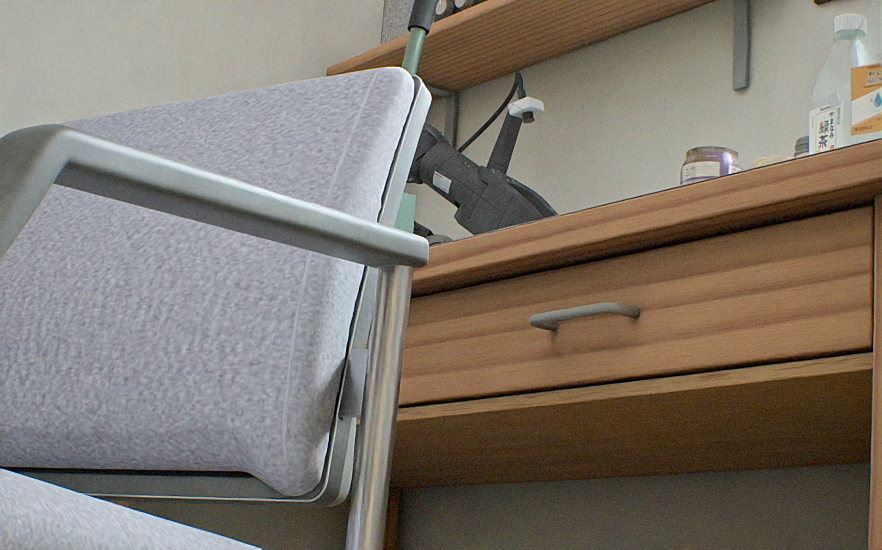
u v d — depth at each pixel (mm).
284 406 1115
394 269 1132
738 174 1326
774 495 1959
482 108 2597
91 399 1223
